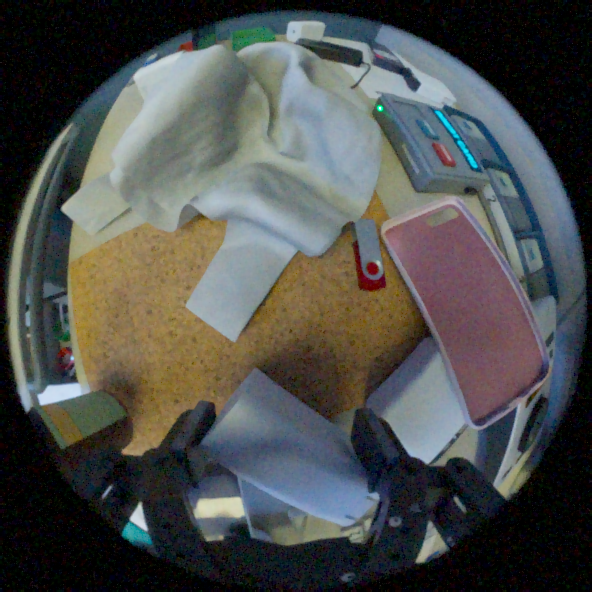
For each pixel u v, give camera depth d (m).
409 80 0.213
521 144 0.165
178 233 0.151
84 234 0.146
